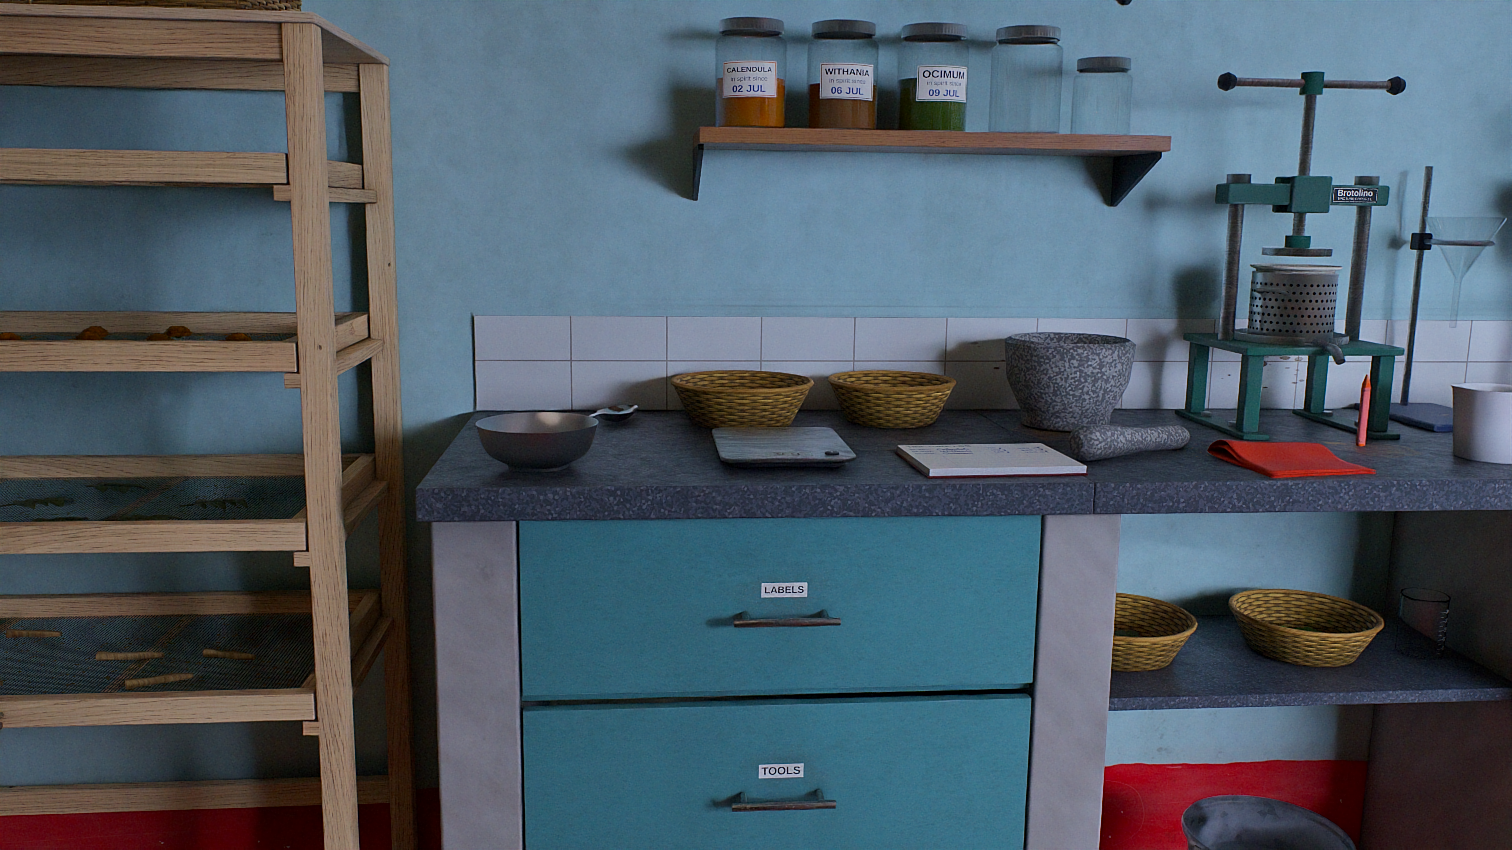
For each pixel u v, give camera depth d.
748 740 1.519
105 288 1.848
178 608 1.907
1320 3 1.948
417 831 2.031
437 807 2.043
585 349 1.925
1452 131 2.006
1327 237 2.017
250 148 1.833
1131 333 2.006
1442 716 1.985
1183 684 1.797
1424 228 1.977
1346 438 1.788
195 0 1.463
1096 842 1.590
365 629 1.825
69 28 1.376
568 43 1.850
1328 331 1.813
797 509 1.442
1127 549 2.080
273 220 1.854
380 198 1.817
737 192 1.913
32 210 1.819
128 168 1.401
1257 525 2.095
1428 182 1.965
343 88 1.792
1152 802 2.169
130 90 1.803
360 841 2.040
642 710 1.499
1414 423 1.895
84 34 1.378
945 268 1.965
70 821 1.987
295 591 1.933
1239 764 2.172
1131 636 1.925
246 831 2.018
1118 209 1.976
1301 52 1.959
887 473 1.507
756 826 1.540
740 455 1.515
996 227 1.962
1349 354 1.766
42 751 1.963
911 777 1.549
